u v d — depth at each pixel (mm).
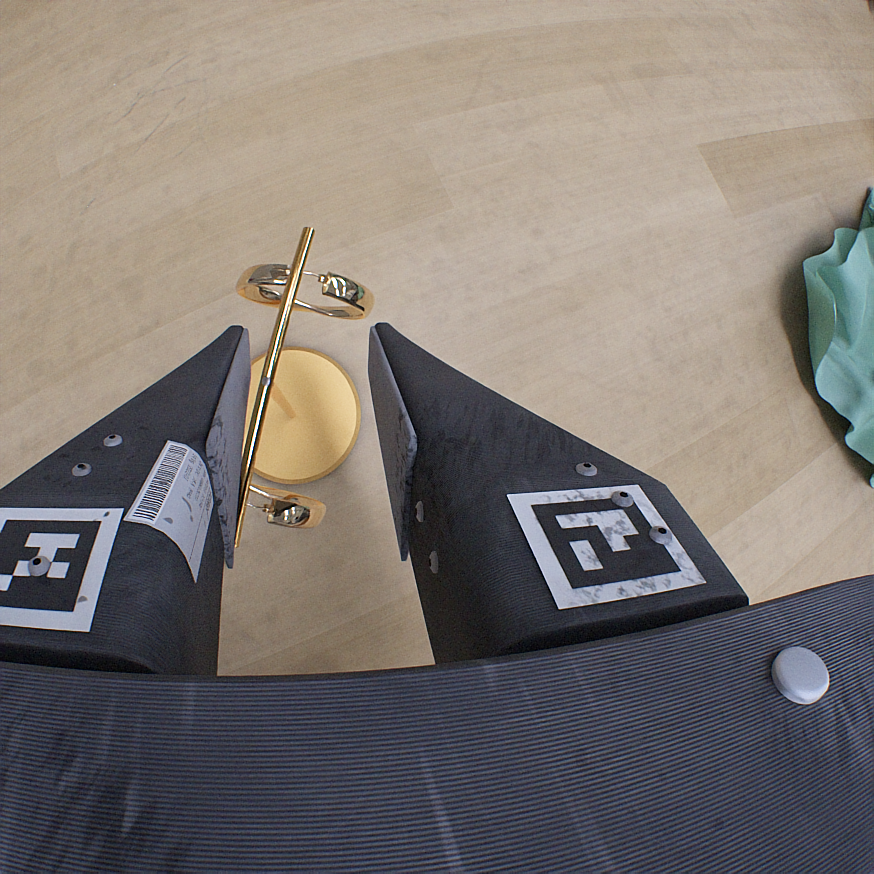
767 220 252
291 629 200
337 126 211
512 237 223
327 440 202
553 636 53
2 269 181
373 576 207
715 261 243
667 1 251
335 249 209
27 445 182
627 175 236
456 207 219
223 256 201
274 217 205
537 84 230
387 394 105
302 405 200
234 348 114
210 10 202
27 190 184
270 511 113
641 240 235
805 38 277
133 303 193
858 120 281
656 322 234
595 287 229
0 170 181
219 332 200
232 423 99
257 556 199
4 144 181
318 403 201
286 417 199
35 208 185
